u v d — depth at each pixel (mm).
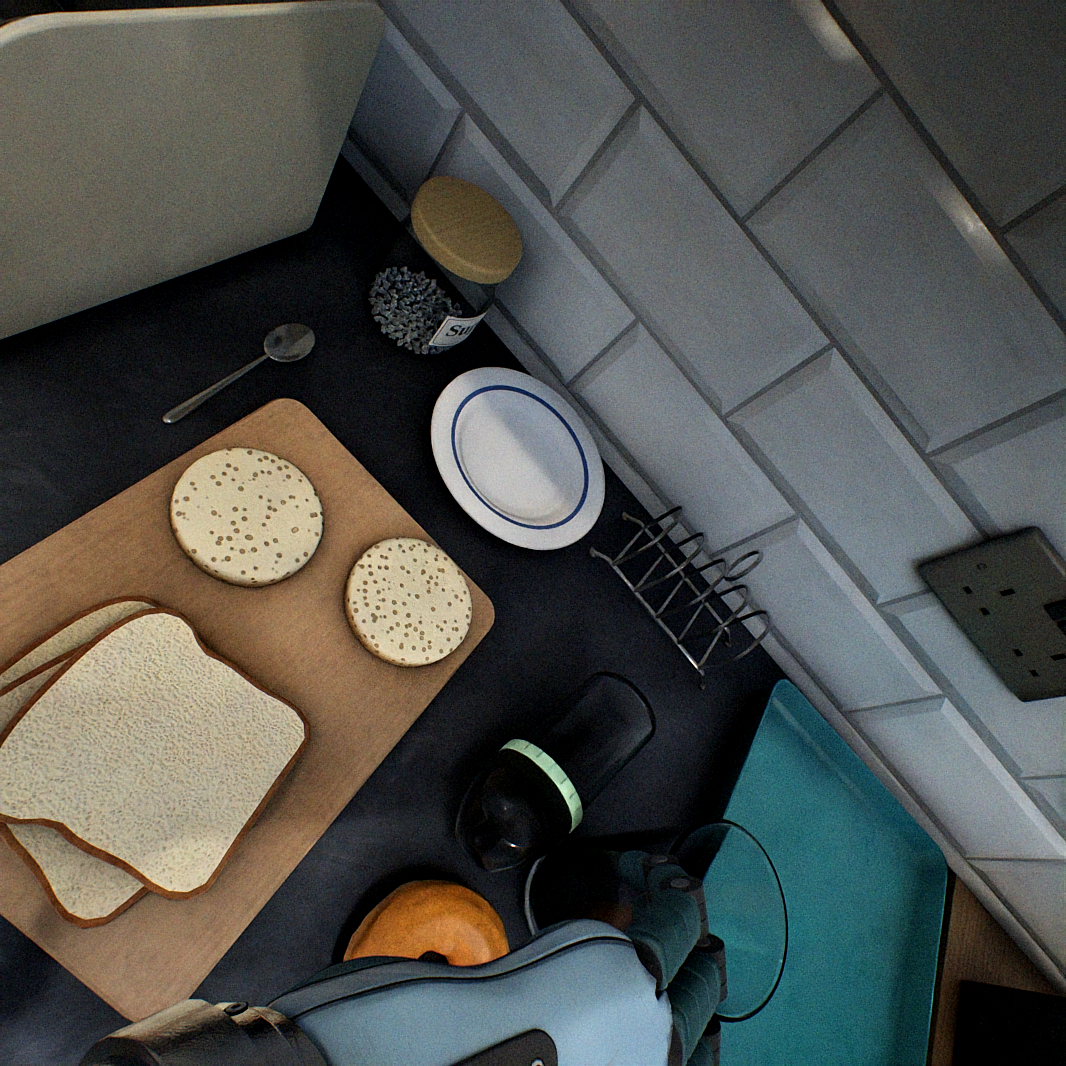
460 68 491
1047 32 323
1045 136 344
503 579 518
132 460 401
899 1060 540
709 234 463
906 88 364
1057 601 468
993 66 340
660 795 523
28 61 262
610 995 137
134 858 287
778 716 628
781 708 630
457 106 513
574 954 142
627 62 430
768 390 509
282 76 367
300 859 357
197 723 319
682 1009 157
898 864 643
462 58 486
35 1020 293
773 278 459
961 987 628
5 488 360
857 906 592
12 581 331
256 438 431
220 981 332
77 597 344
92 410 399
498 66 475
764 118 405
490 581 511
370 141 571
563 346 585
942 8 338
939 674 568
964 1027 601
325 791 375
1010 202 366
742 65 396
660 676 569
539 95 471
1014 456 437
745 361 501
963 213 381
